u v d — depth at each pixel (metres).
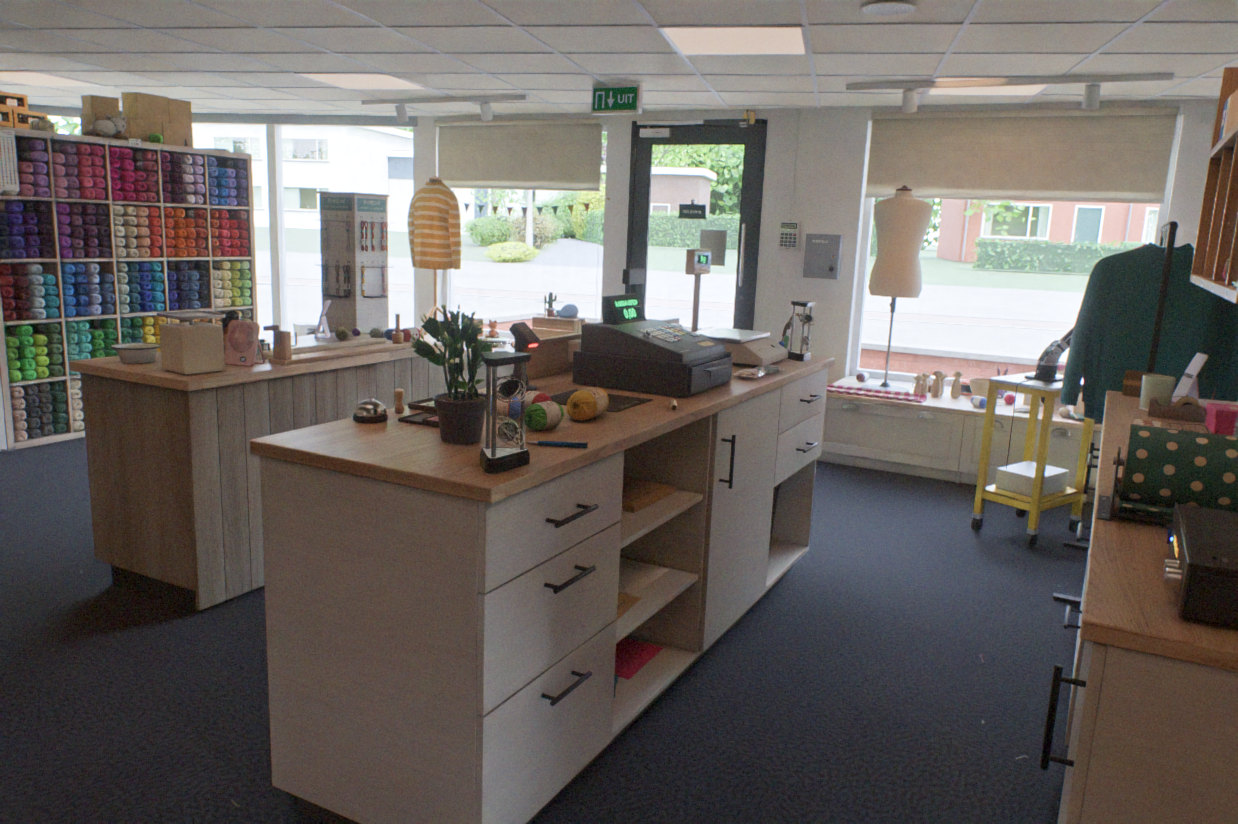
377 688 1.981
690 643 2.944
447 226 7.332
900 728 2.727
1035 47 4.078
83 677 2.827
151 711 2.652
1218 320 3.465
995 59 4.381
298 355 3.622
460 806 1.921
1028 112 5.631
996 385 4.457
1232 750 1.234
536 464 1.923
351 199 4.930
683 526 2.890
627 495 2.722
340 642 2.012
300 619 2.061
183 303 6.268
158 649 3.026
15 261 5.270
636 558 2.988
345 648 2.008
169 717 2.624
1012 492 4.530
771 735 2.660
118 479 3.383
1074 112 5.518
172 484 3.242
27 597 3.383
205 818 2.195
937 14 3.556
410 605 1.898
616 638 2.425
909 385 6.220
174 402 3.167
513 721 1.961
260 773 2.380
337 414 3.756
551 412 2.222
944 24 3.689
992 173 5.813
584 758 2.285
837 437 5.805
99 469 3.427
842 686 2.968
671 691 2.890
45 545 3.905
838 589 3.782
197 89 6.656
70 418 5.670
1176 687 1.253
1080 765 1.330
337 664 2.028
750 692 2.904
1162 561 1.545
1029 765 2.562
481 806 1.896
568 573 2.091
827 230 6.368
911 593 3.771
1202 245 2.761
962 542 4.437
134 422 3.286
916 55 4.364
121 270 5.829
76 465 5.124
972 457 5.445
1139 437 1.750
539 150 7.308
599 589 2.239
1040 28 3.716
